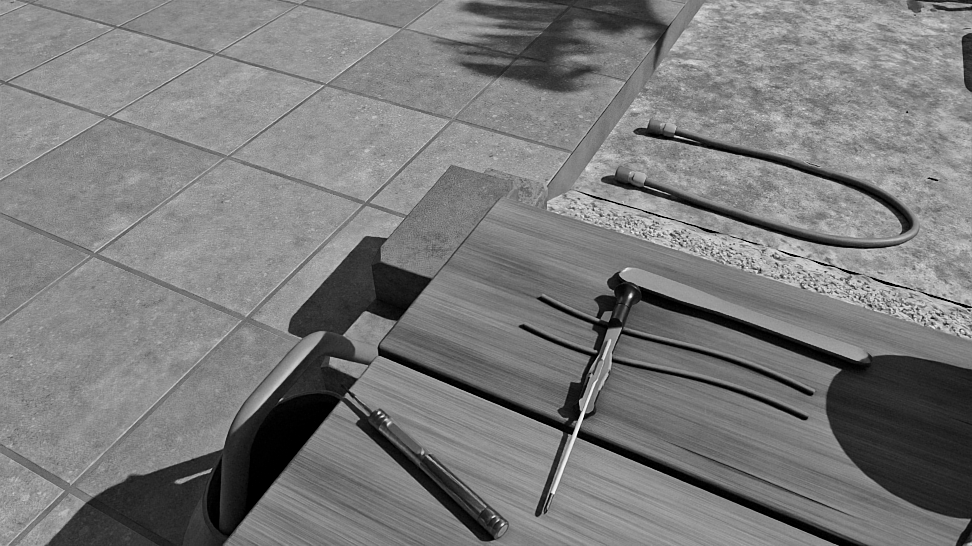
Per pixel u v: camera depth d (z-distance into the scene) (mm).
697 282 463
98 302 1083
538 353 420
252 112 1480
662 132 1570
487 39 1723
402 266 916
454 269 471
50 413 937
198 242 1184
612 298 452
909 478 361
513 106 1499
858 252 1305
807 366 413
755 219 1353
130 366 994
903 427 383
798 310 445
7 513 836
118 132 1424
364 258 1156
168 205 1255
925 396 398
